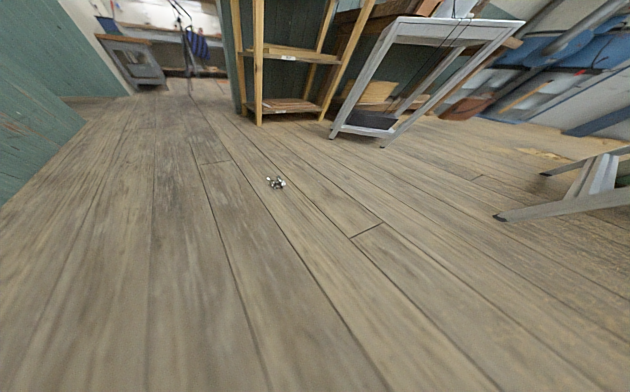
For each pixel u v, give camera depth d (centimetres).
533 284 42.8
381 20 90.1
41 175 62.6
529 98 184.5
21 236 42.8
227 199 59.4
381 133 99.1
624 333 35.3
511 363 30.2
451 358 30.2
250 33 100.4
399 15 82.8
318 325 32.6
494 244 51.9
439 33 58.0
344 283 39.3
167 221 49.9
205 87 258.3
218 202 57.9
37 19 113.8
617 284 44.1
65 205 51.9
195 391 25.2
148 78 196.4
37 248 40.6
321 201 62.3
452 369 29.1
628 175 82.9
